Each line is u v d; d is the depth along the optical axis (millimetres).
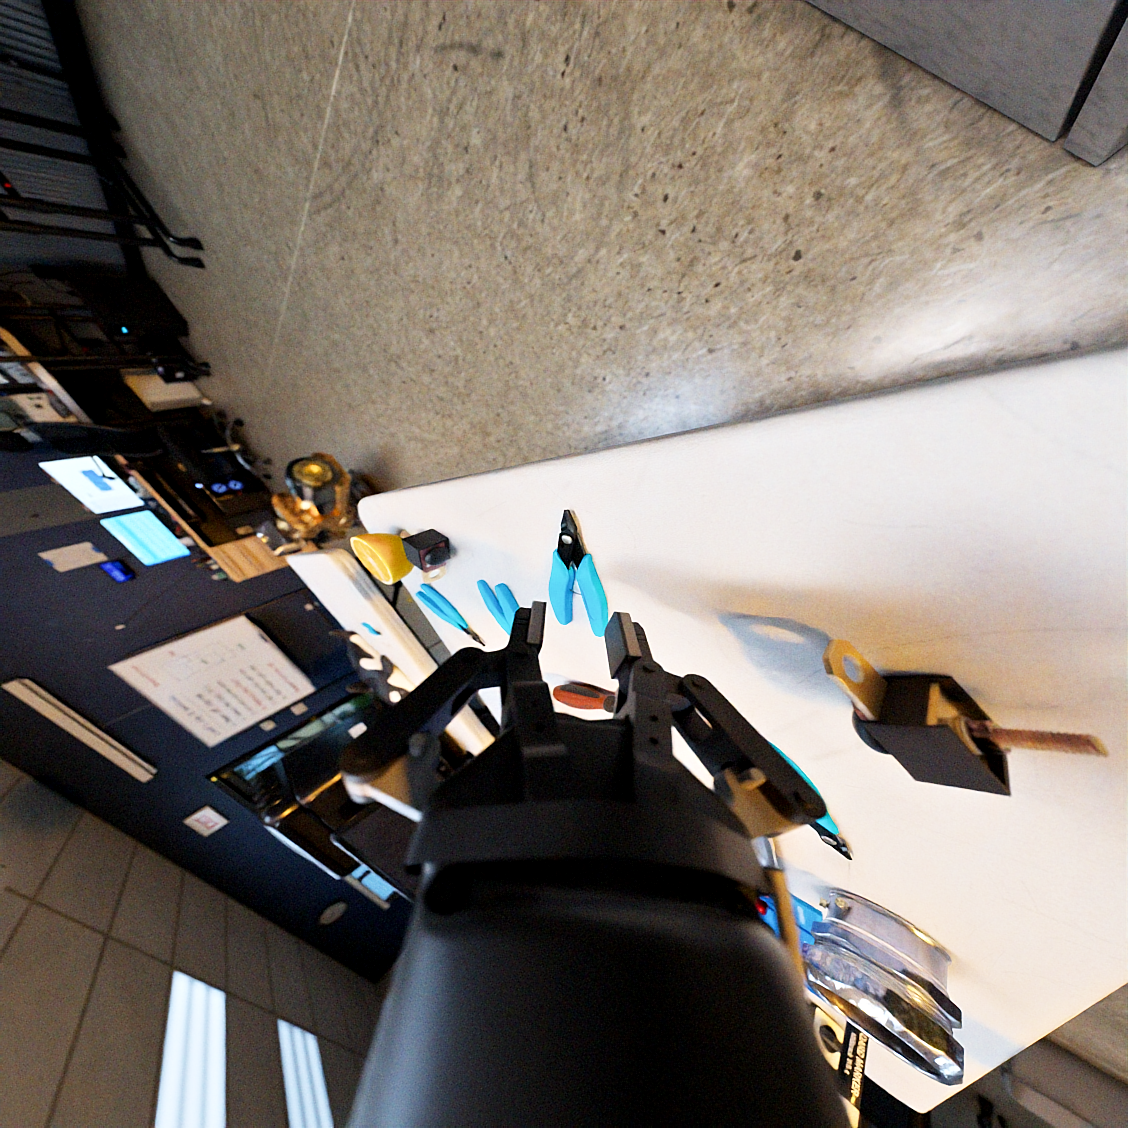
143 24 980
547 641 338
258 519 3751
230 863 3616
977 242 405
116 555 3124
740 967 55
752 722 225
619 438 830
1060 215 367
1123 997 883
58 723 2850
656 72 475
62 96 1295
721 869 71
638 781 92
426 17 591
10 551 2777
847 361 525
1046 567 104
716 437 140
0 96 1198
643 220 573
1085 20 220
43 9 1102
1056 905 168
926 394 100
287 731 3930
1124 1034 951
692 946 55
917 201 413
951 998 271
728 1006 50
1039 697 124
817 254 482
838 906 264
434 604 465
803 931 357
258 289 1431
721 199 507
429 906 72
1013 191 375
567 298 717
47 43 1168
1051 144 350
